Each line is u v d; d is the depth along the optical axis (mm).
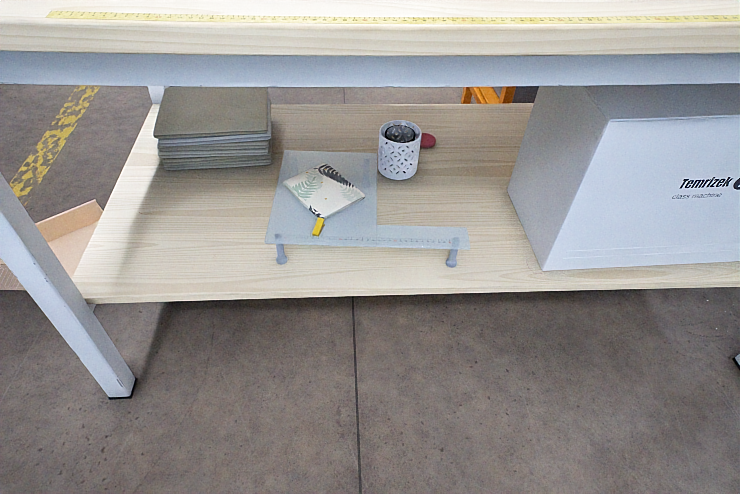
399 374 1108
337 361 1126
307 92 1944
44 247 757
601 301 1270
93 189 1508
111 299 883
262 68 546
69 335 874
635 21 506
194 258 947
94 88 1907
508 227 1033
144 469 956
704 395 1100
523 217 1029
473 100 1939
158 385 1074
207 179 1111
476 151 1217
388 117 1311
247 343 1152
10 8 480
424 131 1270
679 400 1089
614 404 1077
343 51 498
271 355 1132
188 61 536
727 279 952
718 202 856
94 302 886
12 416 1022
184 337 1159
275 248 972
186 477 948
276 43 489
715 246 944
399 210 1059
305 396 1066
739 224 904
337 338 1168
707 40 515
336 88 1972
